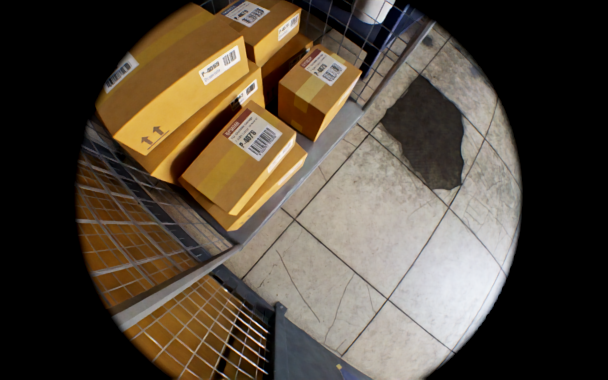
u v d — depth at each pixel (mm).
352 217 934
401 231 949
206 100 482
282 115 732
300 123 701
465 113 1105
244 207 564
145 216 735
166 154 466
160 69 371
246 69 501
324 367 641
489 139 1101
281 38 590
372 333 864
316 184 940
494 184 1055
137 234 543
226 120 578
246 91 556
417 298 909
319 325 849
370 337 861
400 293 905
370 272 905
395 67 548
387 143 1009
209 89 460
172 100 399
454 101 1108
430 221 972
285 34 592
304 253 889
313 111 589
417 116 1060
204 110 492
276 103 770
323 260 893
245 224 693
